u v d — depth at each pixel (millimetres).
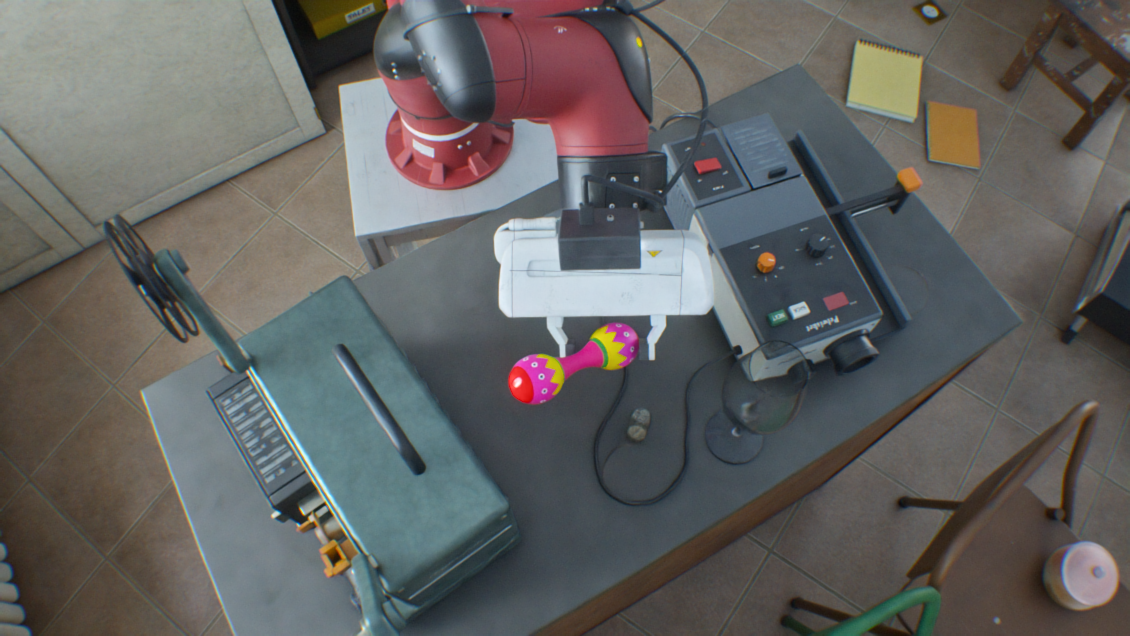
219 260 2119
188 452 957
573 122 700
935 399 1929
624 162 709
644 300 755
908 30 2440
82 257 2130
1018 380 1946
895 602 995
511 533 823
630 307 758
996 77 2360
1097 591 1209
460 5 625
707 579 1761
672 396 981
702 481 936
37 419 1932
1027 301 2038
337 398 775
